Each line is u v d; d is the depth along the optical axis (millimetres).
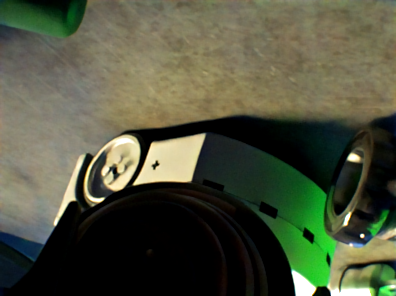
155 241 148
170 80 293
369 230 257
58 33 241
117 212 156
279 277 163
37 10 235
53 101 338
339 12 228
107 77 305
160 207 155
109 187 332
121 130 345
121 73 299
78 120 349
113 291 141
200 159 297
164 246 148
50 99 338
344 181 289
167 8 251
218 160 298
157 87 301
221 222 158
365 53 242
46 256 138
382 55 240
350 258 409
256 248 164
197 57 273
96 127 350
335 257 414
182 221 153
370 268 395
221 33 256
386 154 256
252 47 258
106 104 327
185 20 255
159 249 147
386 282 389
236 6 240
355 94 265
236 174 297
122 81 305
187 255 148
